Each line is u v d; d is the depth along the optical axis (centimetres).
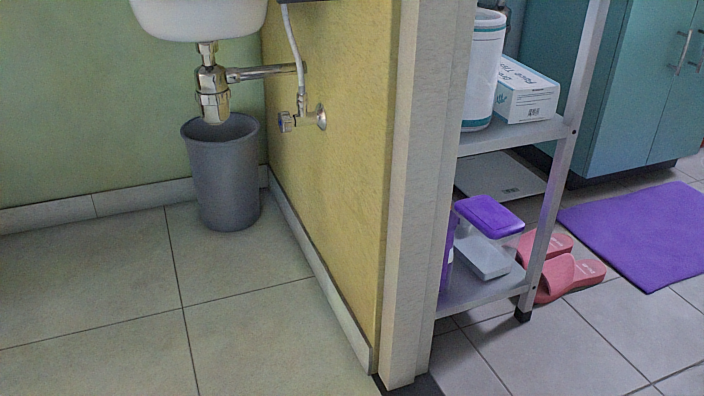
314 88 112.4
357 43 86.0
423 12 69.3
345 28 89.6
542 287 133.5
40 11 128.5
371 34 80.2
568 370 113.6
